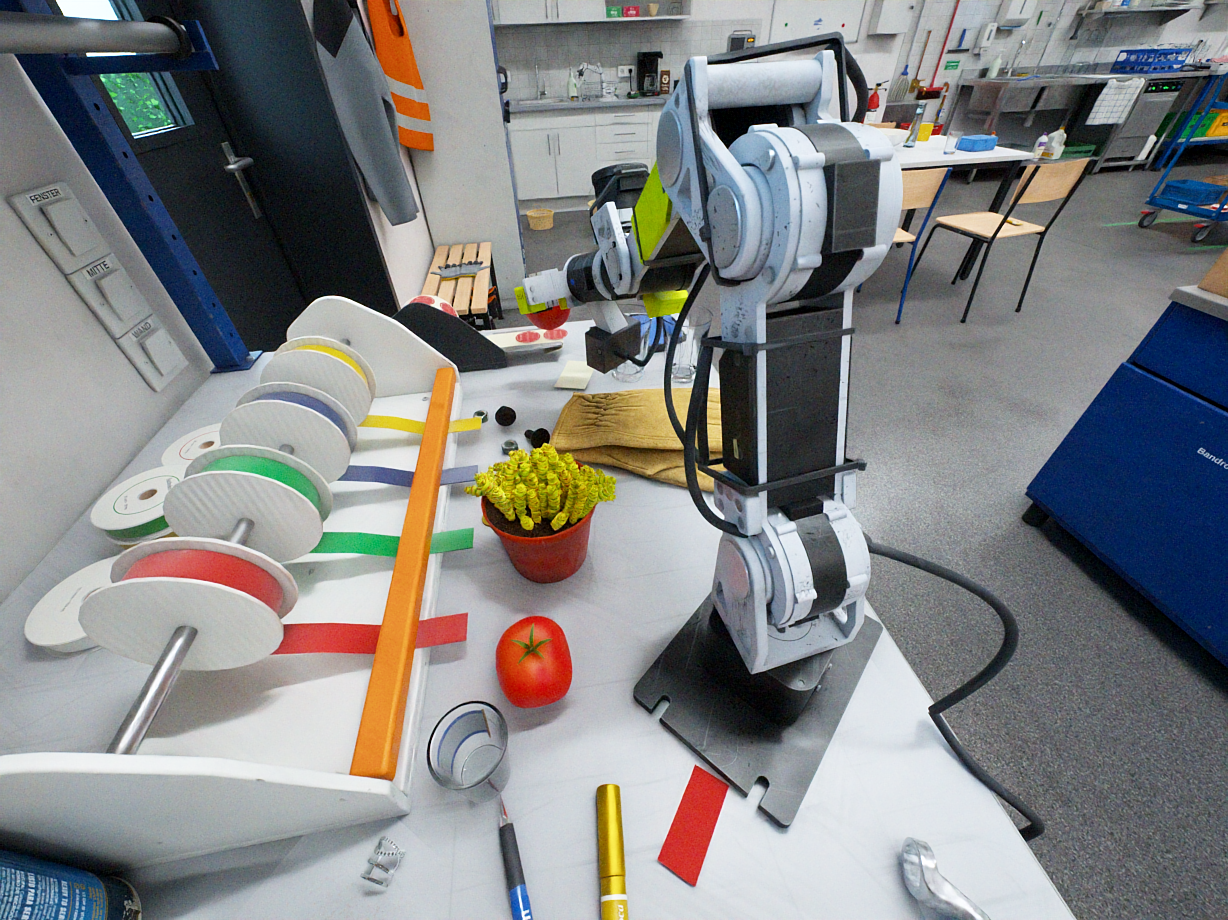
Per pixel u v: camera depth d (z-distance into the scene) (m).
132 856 0.285
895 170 0.207
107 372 0.626
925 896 0.266
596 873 0.291
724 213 0.224
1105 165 5.372
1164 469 1.218
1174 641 1.297
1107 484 1.350
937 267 3.423
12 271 0.527
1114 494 1.336
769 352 0.247
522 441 0.615
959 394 2.214
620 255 0.393
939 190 2.349
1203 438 1.137
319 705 0.362
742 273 0.233
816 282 0.224
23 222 0.544
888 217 0.210
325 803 0.280
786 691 0.311
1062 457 1.461
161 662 0.292
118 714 0.372
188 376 0.766
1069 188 2.448
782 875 0.288
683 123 0.247
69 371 0.576
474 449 0.606
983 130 5.563
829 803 0.314
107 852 0.275
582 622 0.419
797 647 0.318
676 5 4.405
